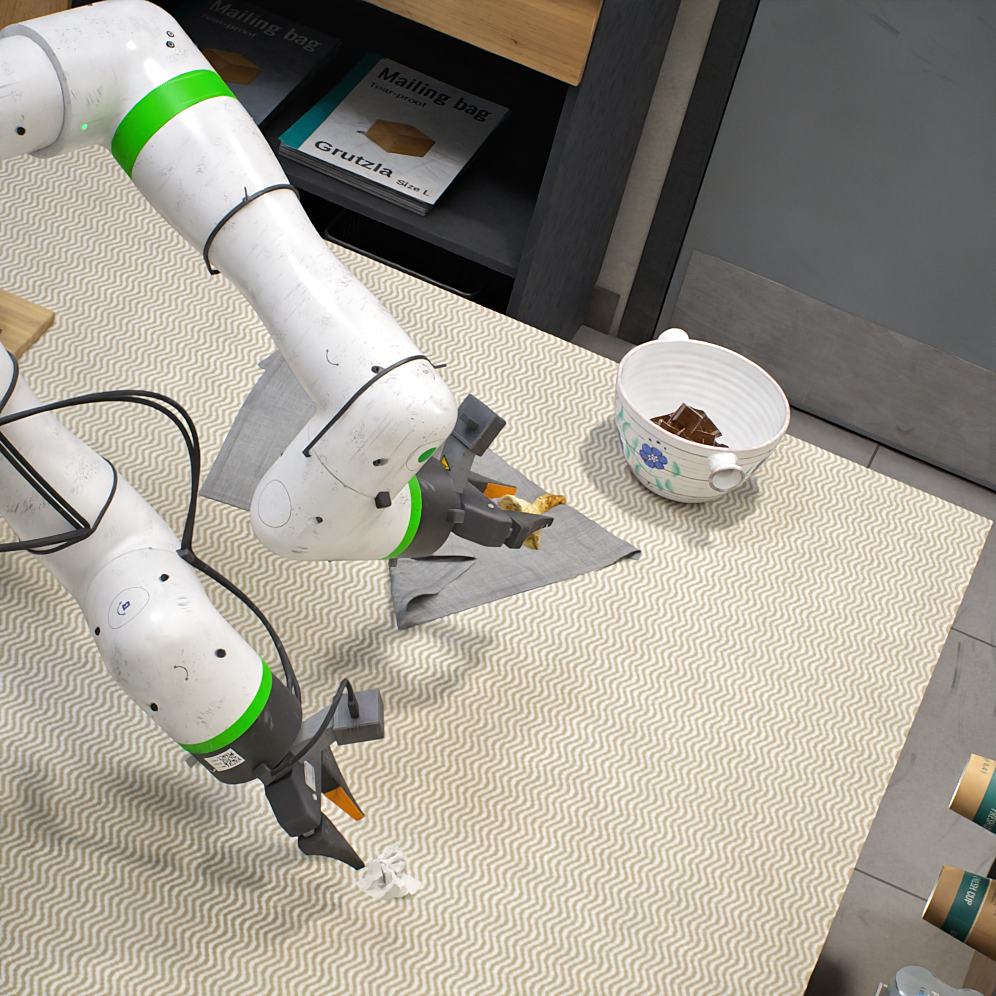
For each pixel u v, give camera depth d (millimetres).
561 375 3215
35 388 2973
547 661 2819
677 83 4400
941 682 4175
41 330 3039
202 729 2323
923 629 3001
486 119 4296
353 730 2377
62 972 2361
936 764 4025
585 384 3212
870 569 3063
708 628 2919
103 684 2645
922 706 4120
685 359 3134
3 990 2331
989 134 4249
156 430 2964
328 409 2424
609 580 2943
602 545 2977
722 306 4587
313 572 2843
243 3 4404
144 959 2393
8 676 2624
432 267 4482
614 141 4259
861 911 3754
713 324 4612
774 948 2577
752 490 3127
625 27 3964
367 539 2503
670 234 4547
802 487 3153
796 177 4411
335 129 4173
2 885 2421
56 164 3315
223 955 2417
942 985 2605
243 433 2993
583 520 2997
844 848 2704
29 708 2597
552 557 2949
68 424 2938
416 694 2735
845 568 3054
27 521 2329
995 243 4343
